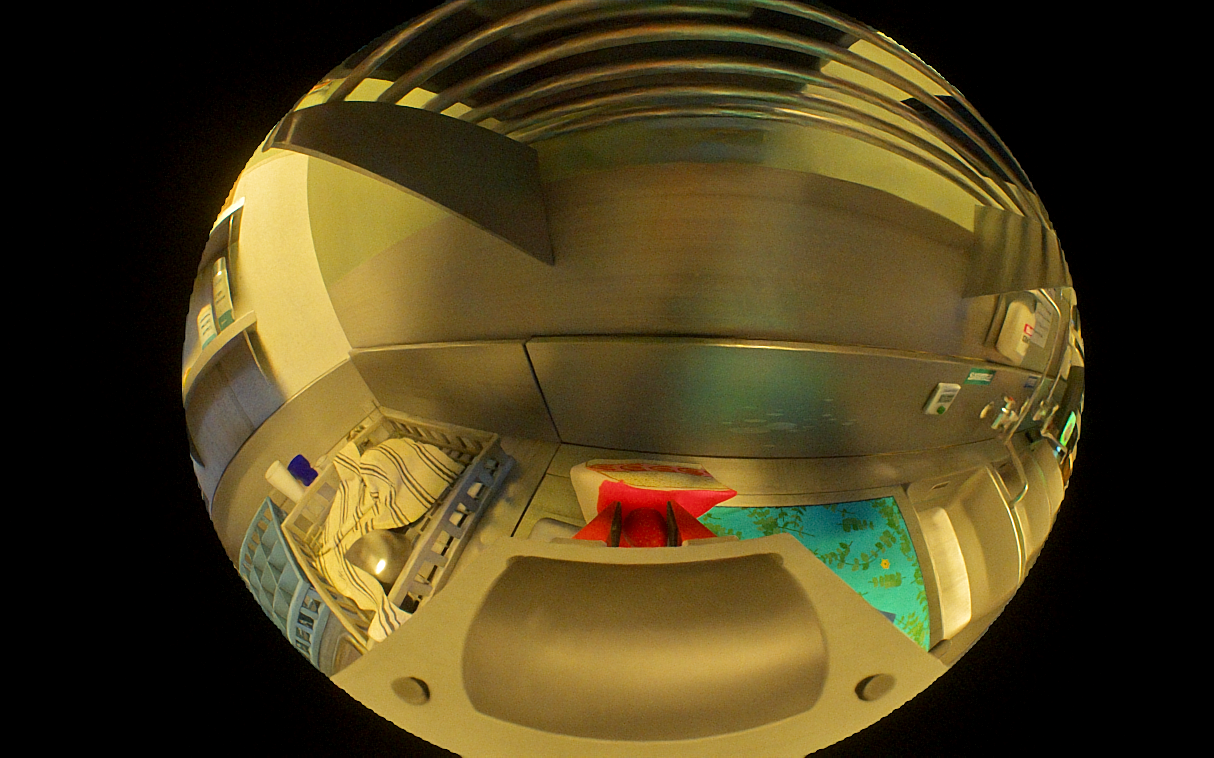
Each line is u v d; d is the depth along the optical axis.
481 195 0.180
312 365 0.458
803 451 0.441
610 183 0.265
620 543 0.126
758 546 0.054
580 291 0.369
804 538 0.304
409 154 0.092
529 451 0.542
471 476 0.374
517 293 0.388
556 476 0.478
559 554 0.055
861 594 0.185
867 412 0.355
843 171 0.184
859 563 0.232
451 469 0.471
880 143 0.120
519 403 0.504
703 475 0.165
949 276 0.199
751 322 0.347
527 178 0.239
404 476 0.431
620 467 0.165
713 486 0.142
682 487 0.136
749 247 0.284
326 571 0.157
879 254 0.233
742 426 0.428
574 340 0.396
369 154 0.063
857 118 0.093
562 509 0.409
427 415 0.654
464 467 0.474
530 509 0.407
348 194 0.269
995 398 0.232
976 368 0.227
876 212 0.201
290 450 0.334
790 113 0.138
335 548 0.221
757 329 0.351
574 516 0.396
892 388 0.315
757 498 0.394
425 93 0.144
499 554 0.051
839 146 0.163
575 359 0.407
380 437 0.576
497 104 0.114
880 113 0.097
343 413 0.572
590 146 0.234
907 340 0.288
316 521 0.247
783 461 0.454
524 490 0.446
